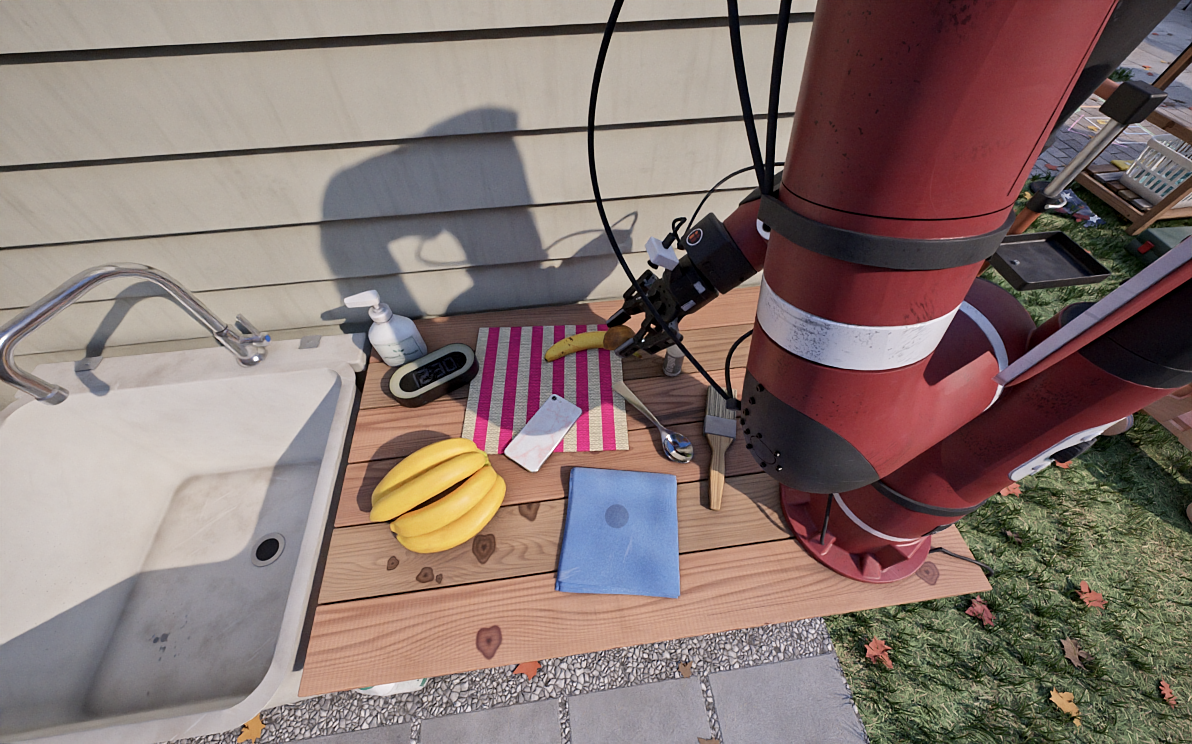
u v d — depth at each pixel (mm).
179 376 767
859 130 172
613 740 1136
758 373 295
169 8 442
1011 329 329
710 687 1201
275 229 669
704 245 517
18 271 667
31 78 479
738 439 691
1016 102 148
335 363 782
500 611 553
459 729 1151
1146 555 1396
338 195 630
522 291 837
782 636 1271
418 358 748
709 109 594
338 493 695
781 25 191
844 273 206
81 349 822
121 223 621
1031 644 1257
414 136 573
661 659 1240
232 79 503
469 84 536
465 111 558
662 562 579
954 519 463
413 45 500
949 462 414
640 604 557
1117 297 207
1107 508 1483
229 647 807
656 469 662
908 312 209
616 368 768
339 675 515
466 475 586
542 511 626
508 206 689
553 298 860
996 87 146
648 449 681
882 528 508
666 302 599
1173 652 1245
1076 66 145
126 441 869
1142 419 1675
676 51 538
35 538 733
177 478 985
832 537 577
